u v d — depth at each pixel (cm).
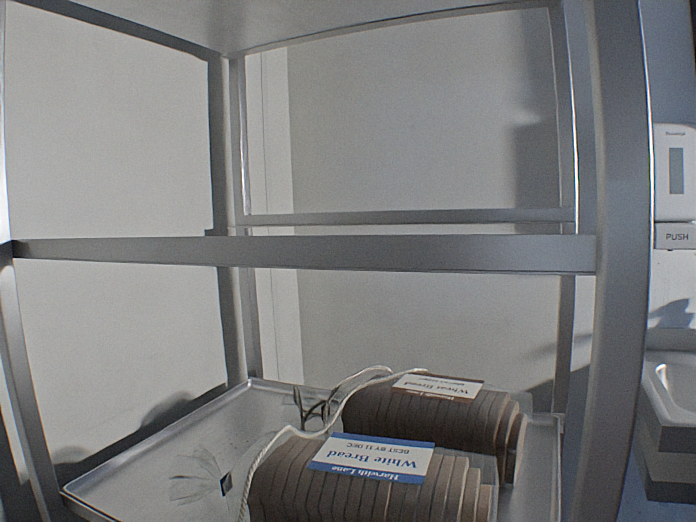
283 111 111.6
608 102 18.7
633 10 17.6
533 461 56.2
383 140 105.0
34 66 52.2
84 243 38.4
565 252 22.7
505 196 95.3
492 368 100.7
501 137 94.1
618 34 18.1
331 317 116.1
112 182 66.0
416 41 98.7
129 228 69.4
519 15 88.7
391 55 101.5
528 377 97.5
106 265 65.2
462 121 97.1
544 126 90.1
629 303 19.4
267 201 105.6
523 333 97.0
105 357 64.6
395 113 103.0
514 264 23.9
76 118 59.3
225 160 91.6
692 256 80.3
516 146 93.0
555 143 89.6
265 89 103.7
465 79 95.5
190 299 82.6
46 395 54.7
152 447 63.6
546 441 60.8
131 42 67.4
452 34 95.2
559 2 57.3
